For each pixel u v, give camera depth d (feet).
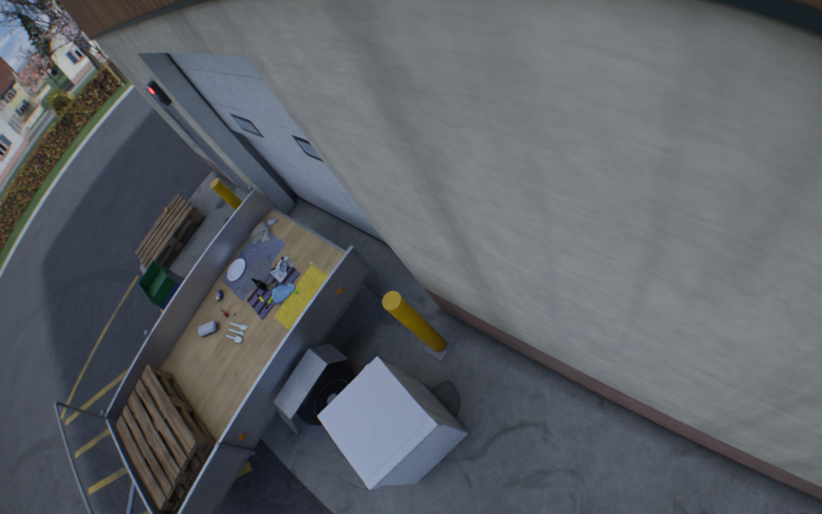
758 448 6.554
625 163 2.694
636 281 4.027
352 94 3.926
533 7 1.981
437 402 10.300
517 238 4.788
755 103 1.705
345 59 3.401
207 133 11.014
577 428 9.727
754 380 4.293
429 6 2.344
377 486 7.412
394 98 3.584
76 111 32.351
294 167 12.031
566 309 5.941
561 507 8.863
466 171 4.077
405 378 9.314
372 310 12.503
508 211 4.326
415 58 2.909
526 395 10.388
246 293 11.389
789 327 3.036
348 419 7.998
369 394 8.187
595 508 8.691
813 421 4.209
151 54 8.174
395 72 3.207
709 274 3.174
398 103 3.626
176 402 9.276
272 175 14.345
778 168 1.926
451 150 3.874
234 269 11.984
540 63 2.334
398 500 9.608
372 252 13.582
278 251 11.907
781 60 1.427
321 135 5.441
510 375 10.726
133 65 9.347
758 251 2.574
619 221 3.328
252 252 12.173
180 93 9.576
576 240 4.031
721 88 1.764
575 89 2.370
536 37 2.166
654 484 8.666
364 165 5.523
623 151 2.605
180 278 14.920
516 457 9.668
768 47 1.419
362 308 12.611
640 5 1.636
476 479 9.571
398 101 3.595
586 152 2.833
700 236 2.854
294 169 12.251
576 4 1.826
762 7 1.158
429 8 2.361
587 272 4.504
